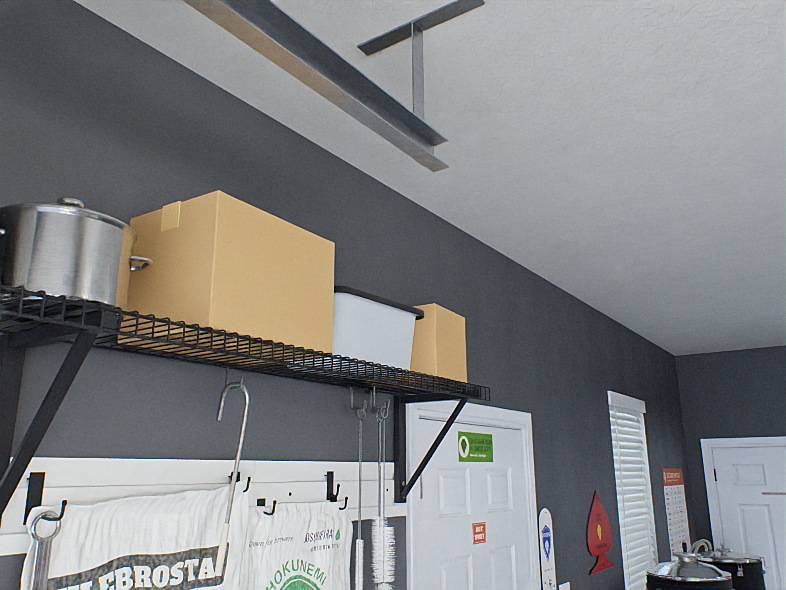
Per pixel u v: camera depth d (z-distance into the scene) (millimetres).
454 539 2208
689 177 2149
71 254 950
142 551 1223
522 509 2670
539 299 3176
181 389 1401
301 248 1339
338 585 1654
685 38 1457
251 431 1545
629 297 3635
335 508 1680
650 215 2467
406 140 1230
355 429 1864
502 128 1836
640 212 2438
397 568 1926
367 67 1556
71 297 938
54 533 1070
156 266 1214
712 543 5051
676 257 2955
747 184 2203
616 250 2858
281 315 1258
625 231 2631
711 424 5229
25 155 1200
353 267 1974
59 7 1302
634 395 4295
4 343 1082
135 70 1430
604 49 1494
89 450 1214
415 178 2147
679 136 1885
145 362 1339
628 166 2069
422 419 2159
